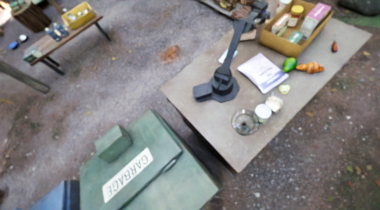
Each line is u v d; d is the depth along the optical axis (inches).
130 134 43.17
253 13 39.81
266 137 37.04
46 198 40.90
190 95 45.20
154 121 42.41
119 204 30.83
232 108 41.42
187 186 28.47
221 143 38.25
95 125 91.25
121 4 137.72
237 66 46.47
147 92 94.39
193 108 43.36
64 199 38.62
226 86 40.71
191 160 31.46
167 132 37.80
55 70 107.43
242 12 99.33
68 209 36.73
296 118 73.60
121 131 39.91
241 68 44.86
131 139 41.67
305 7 46.29
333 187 60.81
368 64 78.13
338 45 43.60
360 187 59.44
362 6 87.93
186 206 26.40
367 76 75.87
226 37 51.80
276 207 61.30
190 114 42.79
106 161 38.62
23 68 124.50
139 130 42.65
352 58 80.88
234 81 44.17
